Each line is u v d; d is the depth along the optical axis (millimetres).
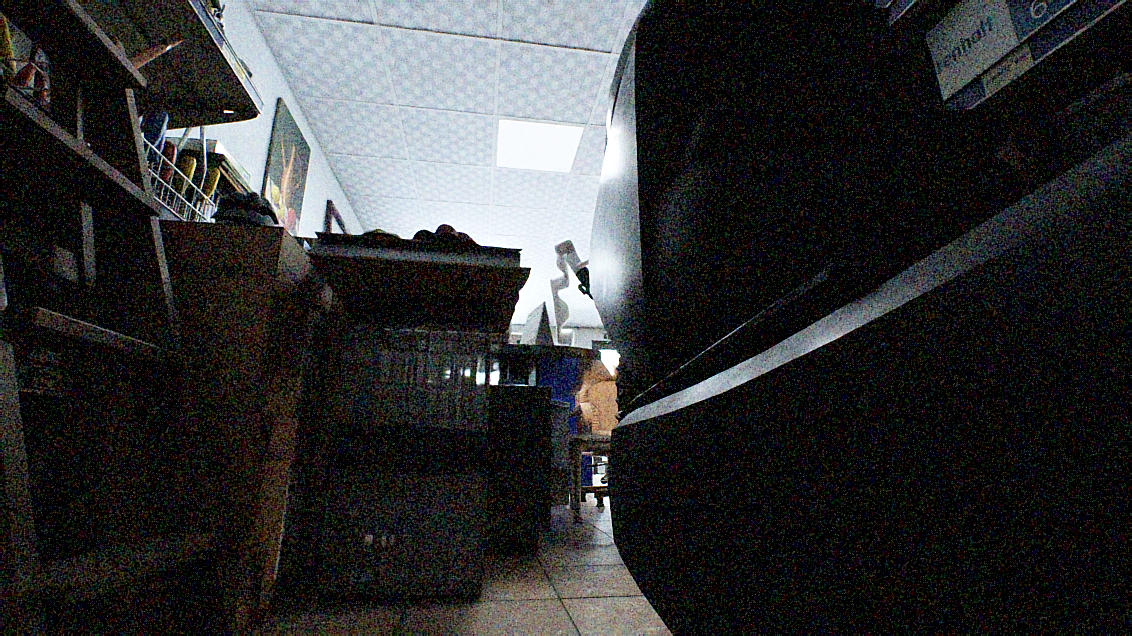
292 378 1141
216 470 921
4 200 1021
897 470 80
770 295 314
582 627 959
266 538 1016
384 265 1089
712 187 365
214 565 664
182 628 642
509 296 1300
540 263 5610
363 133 3340
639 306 463
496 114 3139
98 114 800
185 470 688
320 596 1104
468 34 2544
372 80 2862
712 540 130
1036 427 64
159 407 704
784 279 317
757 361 133
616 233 572
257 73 2513
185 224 1037
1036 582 61
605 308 684
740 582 117
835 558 88
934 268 85
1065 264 64
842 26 537
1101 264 61
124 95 814
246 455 937
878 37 533
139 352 610
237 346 988
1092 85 644
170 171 1158
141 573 501
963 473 71
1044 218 69
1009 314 69
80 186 682
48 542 863
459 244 1190
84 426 684
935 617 72
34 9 670
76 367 701
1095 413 59
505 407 1738
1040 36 581
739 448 123
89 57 751
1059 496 60
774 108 404
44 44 727
